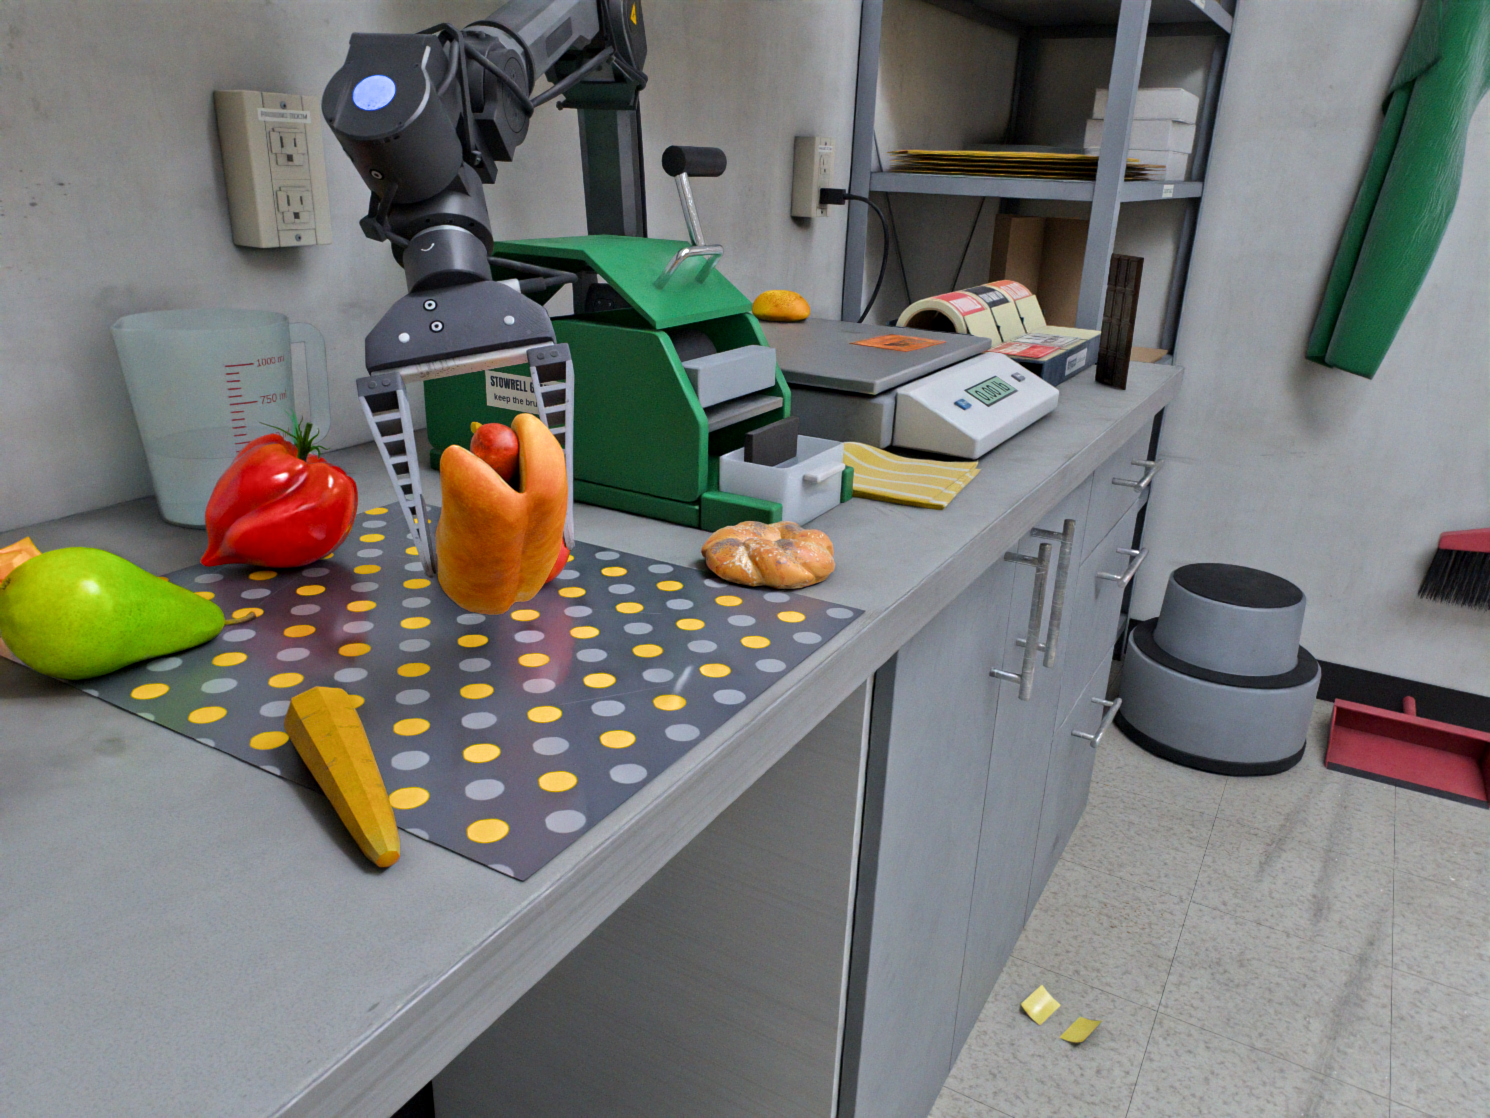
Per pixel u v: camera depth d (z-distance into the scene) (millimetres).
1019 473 1045
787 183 1690
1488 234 2200
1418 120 2106
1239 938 1790
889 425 1079
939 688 969
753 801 954
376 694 576
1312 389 2438
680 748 535
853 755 886
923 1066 1231
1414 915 1864
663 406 834
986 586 1037
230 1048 351
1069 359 1486
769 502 827
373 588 713
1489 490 2328
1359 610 2524
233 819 468
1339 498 2476
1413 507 2408
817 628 678
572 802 487
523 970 426
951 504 941
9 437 785
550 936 438
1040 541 1197
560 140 1222
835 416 1091
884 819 907
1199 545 2659
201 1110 328
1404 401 2357
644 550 804
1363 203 2222
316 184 919
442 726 547
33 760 507
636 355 832
